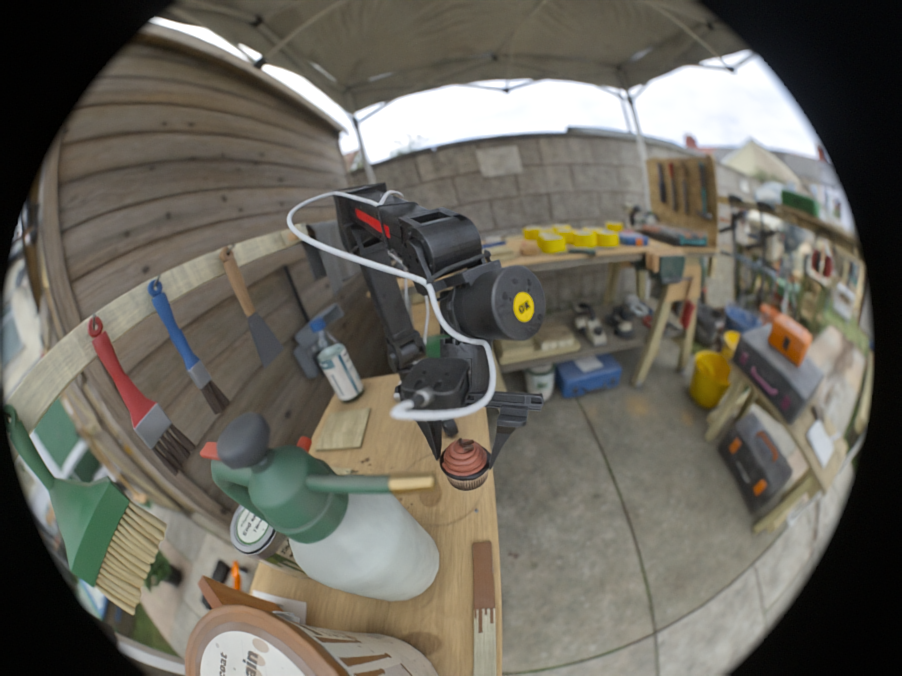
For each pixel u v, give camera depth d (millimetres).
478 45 703
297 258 912
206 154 383
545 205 1541
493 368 218
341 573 141
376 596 177
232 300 577
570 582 555
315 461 162
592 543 654
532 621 470
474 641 153
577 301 1919
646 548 525
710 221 671
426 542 237
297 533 129
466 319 216
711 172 504
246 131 519
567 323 1455
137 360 264
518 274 187
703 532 418
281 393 745
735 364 551
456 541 291
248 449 111
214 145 401
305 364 858
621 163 1240
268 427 133
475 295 197
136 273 255
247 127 517
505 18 449
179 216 354
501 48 655
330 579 139
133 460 713
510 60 661
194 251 426
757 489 302
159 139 194
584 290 1860
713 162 453
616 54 501
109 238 159
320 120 1045
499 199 1557
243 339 612
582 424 1164
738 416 663
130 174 157
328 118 1017
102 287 165
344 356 586
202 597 361
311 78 575
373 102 1038
